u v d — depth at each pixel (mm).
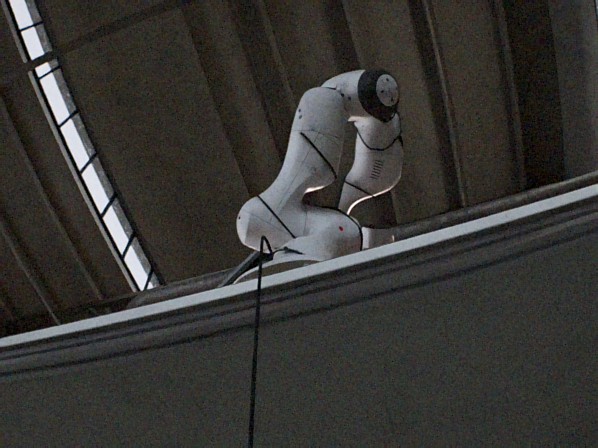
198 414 772
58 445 831
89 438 814
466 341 708
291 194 989
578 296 677
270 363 715
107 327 678
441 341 705
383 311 673
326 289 634
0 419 800
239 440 808
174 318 661
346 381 738
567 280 661
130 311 686
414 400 768
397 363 723
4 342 709
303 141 1005
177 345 648
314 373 728
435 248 626
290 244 904
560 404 806
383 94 1016
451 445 841
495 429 826
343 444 821
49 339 691
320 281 640
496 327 697
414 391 757
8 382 744
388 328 688
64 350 665
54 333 692
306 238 915
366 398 760
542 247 594
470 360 729
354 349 706
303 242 903
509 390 772
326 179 1014
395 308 671
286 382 736
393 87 1028
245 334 638
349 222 1020
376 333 692
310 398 755
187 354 704
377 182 1121
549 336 714
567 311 691
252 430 387
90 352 654
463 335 701
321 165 1000
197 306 661
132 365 716
